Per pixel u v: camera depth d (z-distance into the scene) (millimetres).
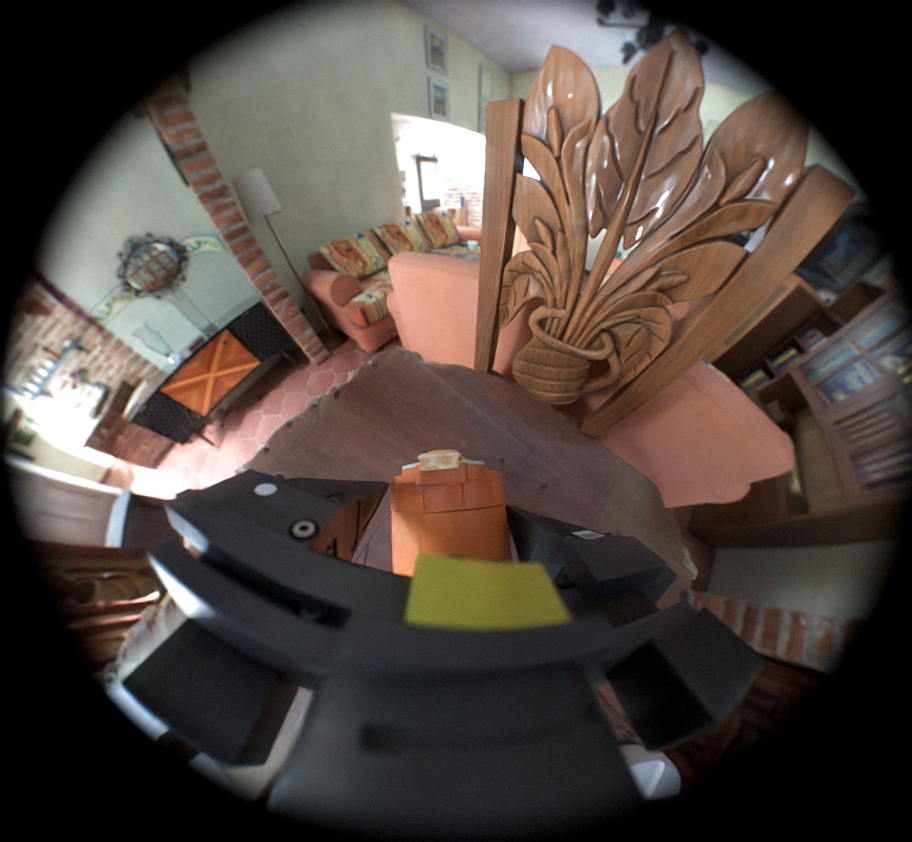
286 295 886
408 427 240
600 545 55
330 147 605
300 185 698
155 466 776
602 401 538
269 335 1013
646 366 275
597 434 475
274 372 1388
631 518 171
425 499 87
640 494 184
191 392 676
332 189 878
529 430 236
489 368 613
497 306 405
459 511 84
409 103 573
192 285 564
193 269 518
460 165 1969
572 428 237
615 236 171
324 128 463
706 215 80
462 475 85
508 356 674
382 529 176
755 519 336
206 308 722
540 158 139
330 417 249
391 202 1307
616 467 206
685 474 453
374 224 1370
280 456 215
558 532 75
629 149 78
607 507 181
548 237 230
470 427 240
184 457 897
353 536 64
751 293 89
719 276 111
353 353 1450
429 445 228
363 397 266
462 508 85
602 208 155
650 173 87
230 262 698
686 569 124
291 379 1326
